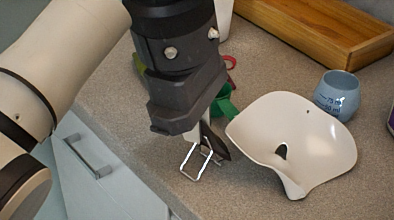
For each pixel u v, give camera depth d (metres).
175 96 0.521
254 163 0.666
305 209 0.605
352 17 0.934
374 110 0.764
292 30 0.882
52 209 1.176
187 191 0.624
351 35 0.926
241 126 0.647
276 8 1.000
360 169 0.661
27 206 0.336
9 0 0.834
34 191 0.329
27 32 0.386
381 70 0.855
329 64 0.841
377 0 0.974
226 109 0.697
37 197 0.347
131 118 0.732
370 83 0.822
